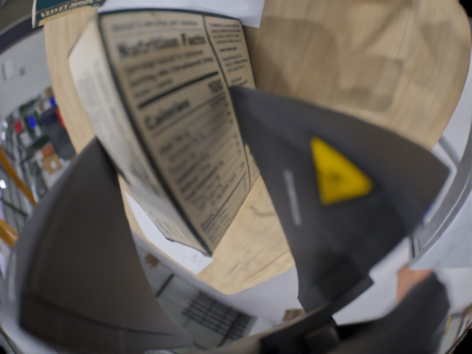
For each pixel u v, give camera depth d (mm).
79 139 425
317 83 85
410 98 56
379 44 51
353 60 65
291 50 80
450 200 103
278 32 76
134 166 55
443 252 109
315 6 56
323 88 85
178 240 91
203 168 68
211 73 65
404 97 58
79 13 114
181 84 53
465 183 71
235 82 79
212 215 77
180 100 54
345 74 73
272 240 208
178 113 54
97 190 50
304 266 57
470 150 59
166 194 56
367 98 73
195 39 55
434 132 54
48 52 235
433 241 124
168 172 54
